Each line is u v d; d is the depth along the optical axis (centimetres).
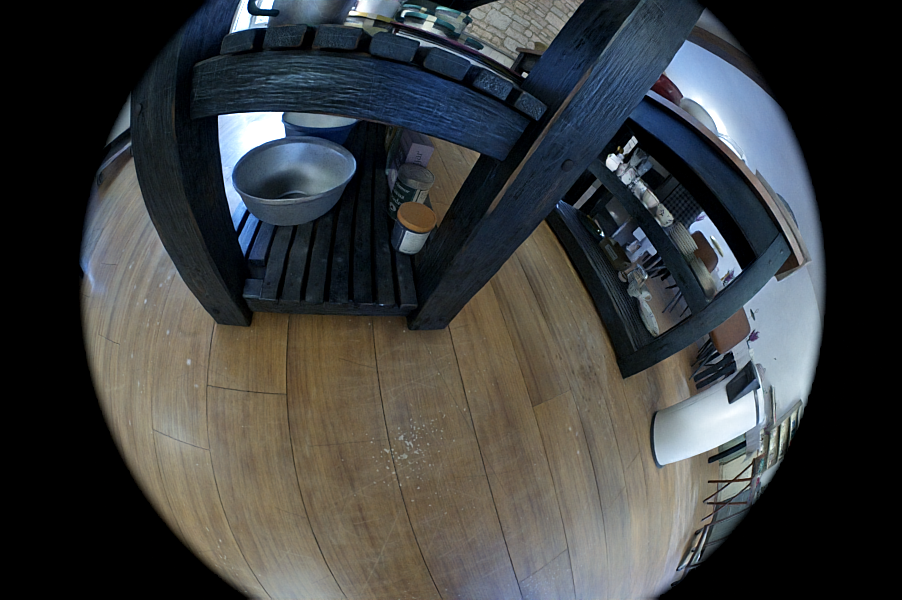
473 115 17.3
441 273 35.4
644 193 68.9
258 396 27.4
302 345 36.9
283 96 10.8
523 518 31.4
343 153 42.2
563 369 62.5
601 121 16.4
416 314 44.4
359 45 9.8
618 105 14.5
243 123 63.1
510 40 153.0
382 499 26.8
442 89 14.7
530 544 26.7
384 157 68.1
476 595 14.7
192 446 13.3
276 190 39.4
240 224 33.0
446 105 16.1
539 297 76.8
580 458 45.8
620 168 93.2
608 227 156.9
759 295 118.3
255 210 28.1
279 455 23.6
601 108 15.0
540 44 108.4
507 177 22.4
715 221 59.7
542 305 75.1
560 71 14.3
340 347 40.4
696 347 213.8
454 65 12.0
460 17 34.1
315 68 10.0
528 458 41.7
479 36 148.2
